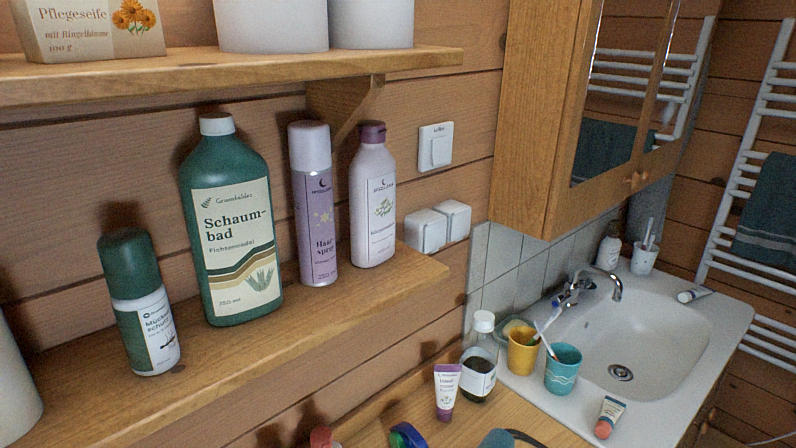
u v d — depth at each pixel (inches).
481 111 34.45
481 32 31.58
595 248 59.80
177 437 25.29
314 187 21.67
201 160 17.76
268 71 15.04
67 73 11.54
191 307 22.16
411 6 20.04
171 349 18.14
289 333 20.54
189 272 22.62
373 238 25.02
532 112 33.62
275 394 29.34
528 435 35.79
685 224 66.30
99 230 19.25
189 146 20.65
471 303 42.09
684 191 65.11
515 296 48.01
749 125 55.13
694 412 38.24
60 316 19.29
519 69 33.43
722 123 59.51
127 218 19.85
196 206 18.12
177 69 13.18
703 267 63.33
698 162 62.80
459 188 35.71
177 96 19.63
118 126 18.49
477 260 40.37
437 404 36.32
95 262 19.54
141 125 19.05
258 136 22.78
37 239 17.85
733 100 57.97
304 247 23.12
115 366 18.47
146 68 12.70
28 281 18.10
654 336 54.42
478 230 38.88
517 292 48.03
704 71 56.15
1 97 10.78
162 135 19.73
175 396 17.12
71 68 12.24
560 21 30.22
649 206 60.43
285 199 25.07
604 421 35.67
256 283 20.64
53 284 18.73
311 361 30.63
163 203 20.69
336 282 24.42
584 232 55.37
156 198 20.41
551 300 49.79
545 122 33.06
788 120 54.55
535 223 36.13
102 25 13.70
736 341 46.59
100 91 12.07
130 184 19.49
